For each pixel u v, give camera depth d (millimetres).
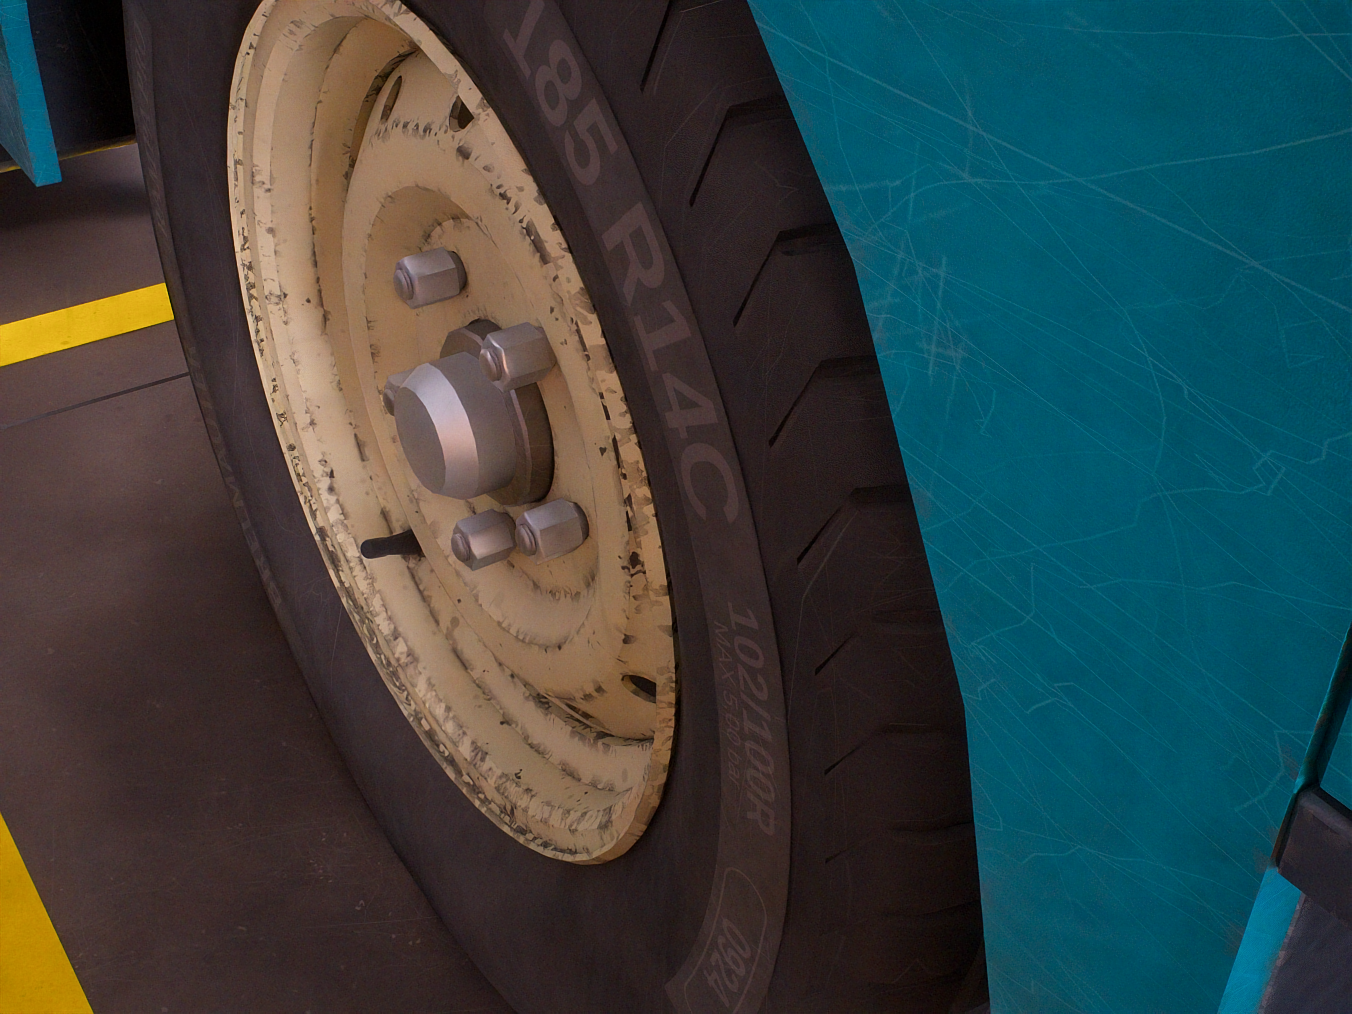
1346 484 234
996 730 326
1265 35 222
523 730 795
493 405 676
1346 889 260
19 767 983
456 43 521
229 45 724
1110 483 275
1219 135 233
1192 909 293
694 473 459
